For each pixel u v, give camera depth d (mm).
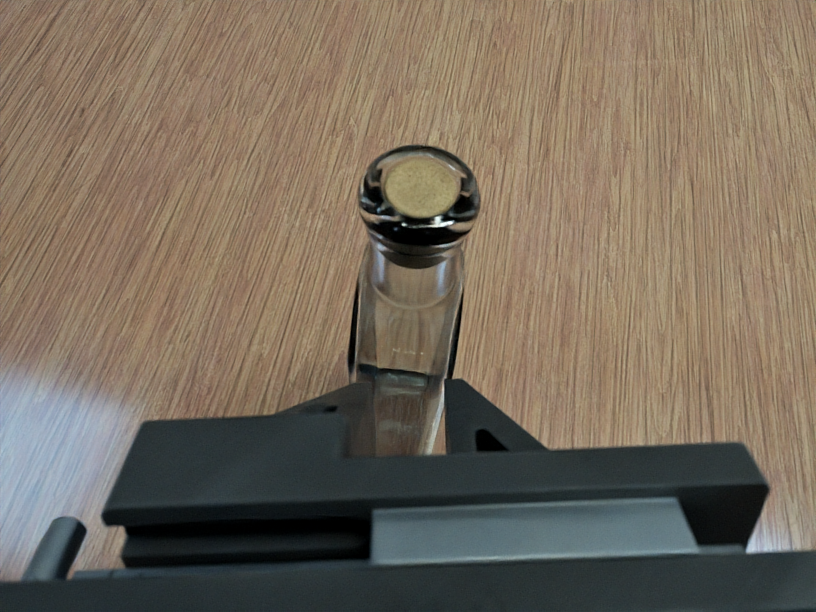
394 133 342
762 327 298
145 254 300
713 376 285
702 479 85
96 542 241
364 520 88
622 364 286
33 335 278
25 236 302
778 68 381
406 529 84
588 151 343
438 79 363
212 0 385
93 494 249
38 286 290
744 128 357
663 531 82
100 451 257
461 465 89
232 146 333
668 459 88
